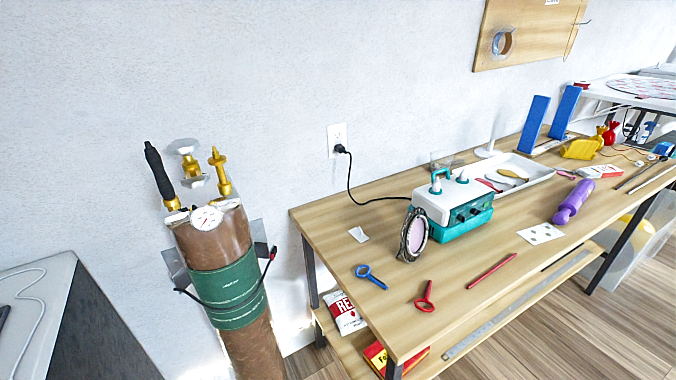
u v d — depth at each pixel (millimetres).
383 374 955
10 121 562
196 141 610
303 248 1060
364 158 1055
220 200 508
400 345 580
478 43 1062
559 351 1337
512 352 1341
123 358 781
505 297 1242
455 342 1086
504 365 1295
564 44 1312
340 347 1086
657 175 1083
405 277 723
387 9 837
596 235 1638
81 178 661
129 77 621
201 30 645
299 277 1176
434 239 834
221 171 514
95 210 704
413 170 1182
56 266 659
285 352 1343
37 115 577
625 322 1444
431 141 1193
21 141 583
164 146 715
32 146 595
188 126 721
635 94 1340
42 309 558
